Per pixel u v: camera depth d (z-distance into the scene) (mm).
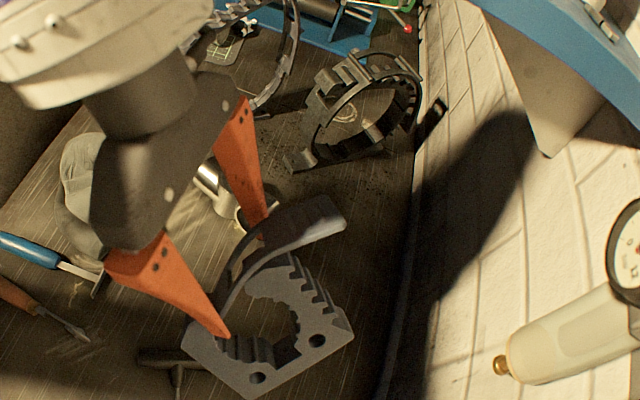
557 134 269
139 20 122
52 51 120
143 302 535
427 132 681
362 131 671
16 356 487
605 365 160
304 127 585
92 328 513
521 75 251
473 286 373
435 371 380
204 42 217
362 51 495
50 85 135
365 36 870
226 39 813
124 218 171
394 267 585
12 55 124
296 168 646
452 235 463
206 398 481
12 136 1741
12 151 1700
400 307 541
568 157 265
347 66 499
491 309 326
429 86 743
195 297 224
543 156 307
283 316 538
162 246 191
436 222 525
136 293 540
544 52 223
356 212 628
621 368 144
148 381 487
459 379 331
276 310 542
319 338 297
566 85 230
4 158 1680
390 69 477
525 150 343
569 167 261
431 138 651
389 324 541
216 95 207
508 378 261
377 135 653
